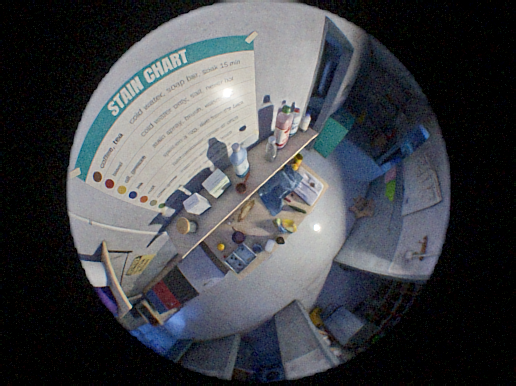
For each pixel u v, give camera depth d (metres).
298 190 0.942
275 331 0.898
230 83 0.230
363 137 2.393
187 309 1.019
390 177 1.032
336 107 1.275
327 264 1.376
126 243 0.235
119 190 0.155
